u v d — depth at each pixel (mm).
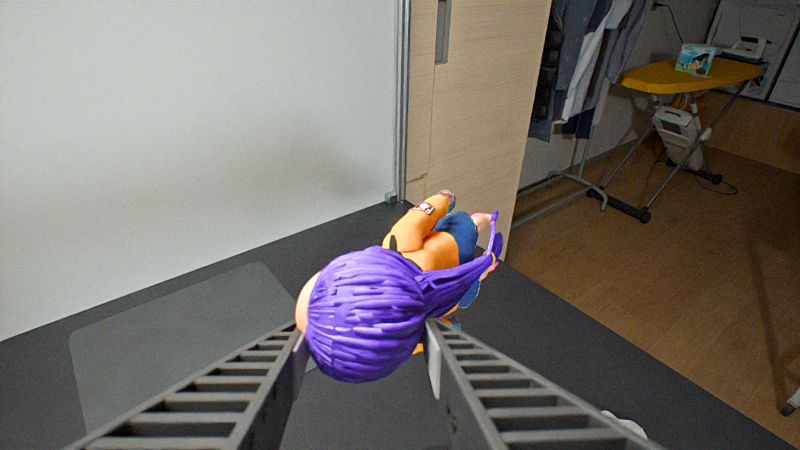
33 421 677
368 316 128
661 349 1909
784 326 2036
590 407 88
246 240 1060
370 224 1187
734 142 3791
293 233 1140
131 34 733
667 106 2815
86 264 852
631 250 2542
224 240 1022
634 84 2357
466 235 261
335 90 1029
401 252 188
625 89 3353
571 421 86
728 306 2149
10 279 779
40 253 792
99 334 830
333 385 752
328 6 927
